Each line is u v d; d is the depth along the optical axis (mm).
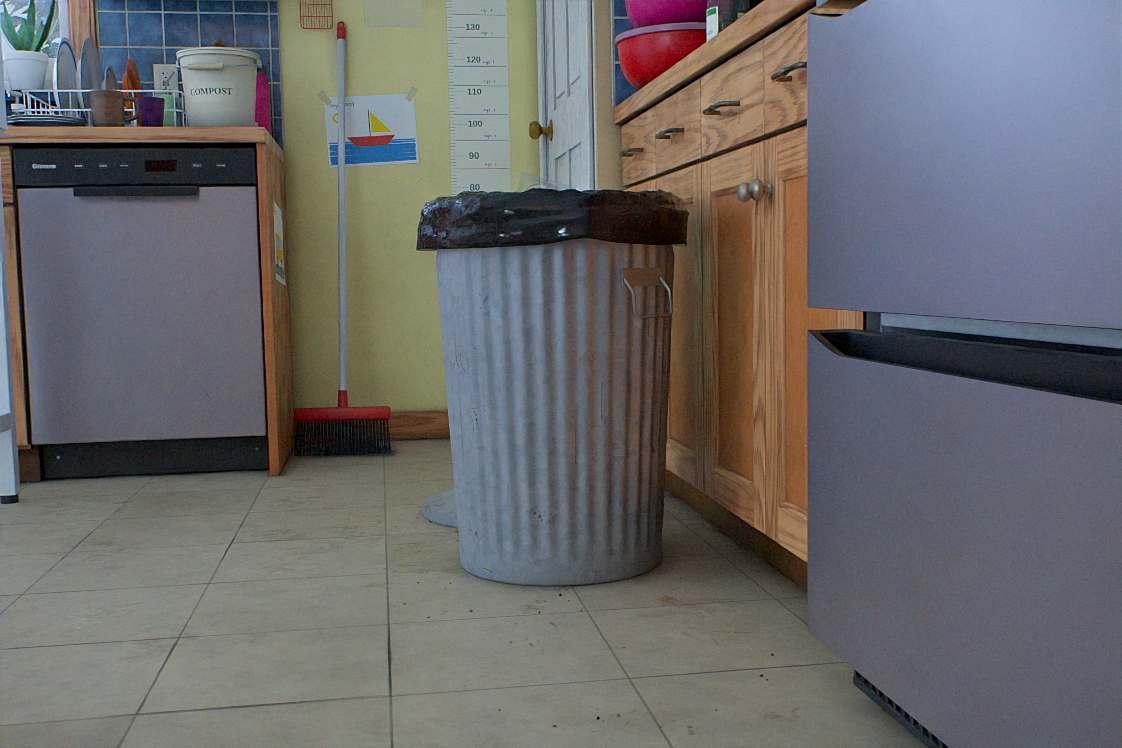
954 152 1010
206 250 3002
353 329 3661
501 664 1556
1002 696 960
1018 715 936
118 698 1457
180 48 3506
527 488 1920
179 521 2520
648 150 2487
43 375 2965
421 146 3648
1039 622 902
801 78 1587
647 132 2490
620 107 2683
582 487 1919
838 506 1295
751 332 1866
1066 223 849
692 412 2238
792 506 1696
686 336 2264
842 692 1429
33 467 3054
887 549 1171
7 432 2746
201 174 2979
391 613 1801
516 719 1363
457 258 1944
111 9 3465
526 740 1301
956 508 1027
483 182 3687
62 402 2977
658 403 2001
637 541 1984
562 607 1815
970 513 1003
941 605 1061
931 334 1359
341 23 3579
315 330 3643
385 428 3417
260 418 3058
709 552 2151
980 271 973
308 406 3659
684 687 1456
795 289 1663
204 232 2998
